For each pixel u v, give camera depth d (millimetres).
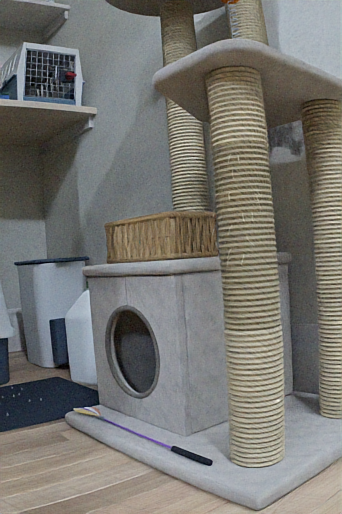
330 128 807
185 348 820
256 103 654
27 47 1524
